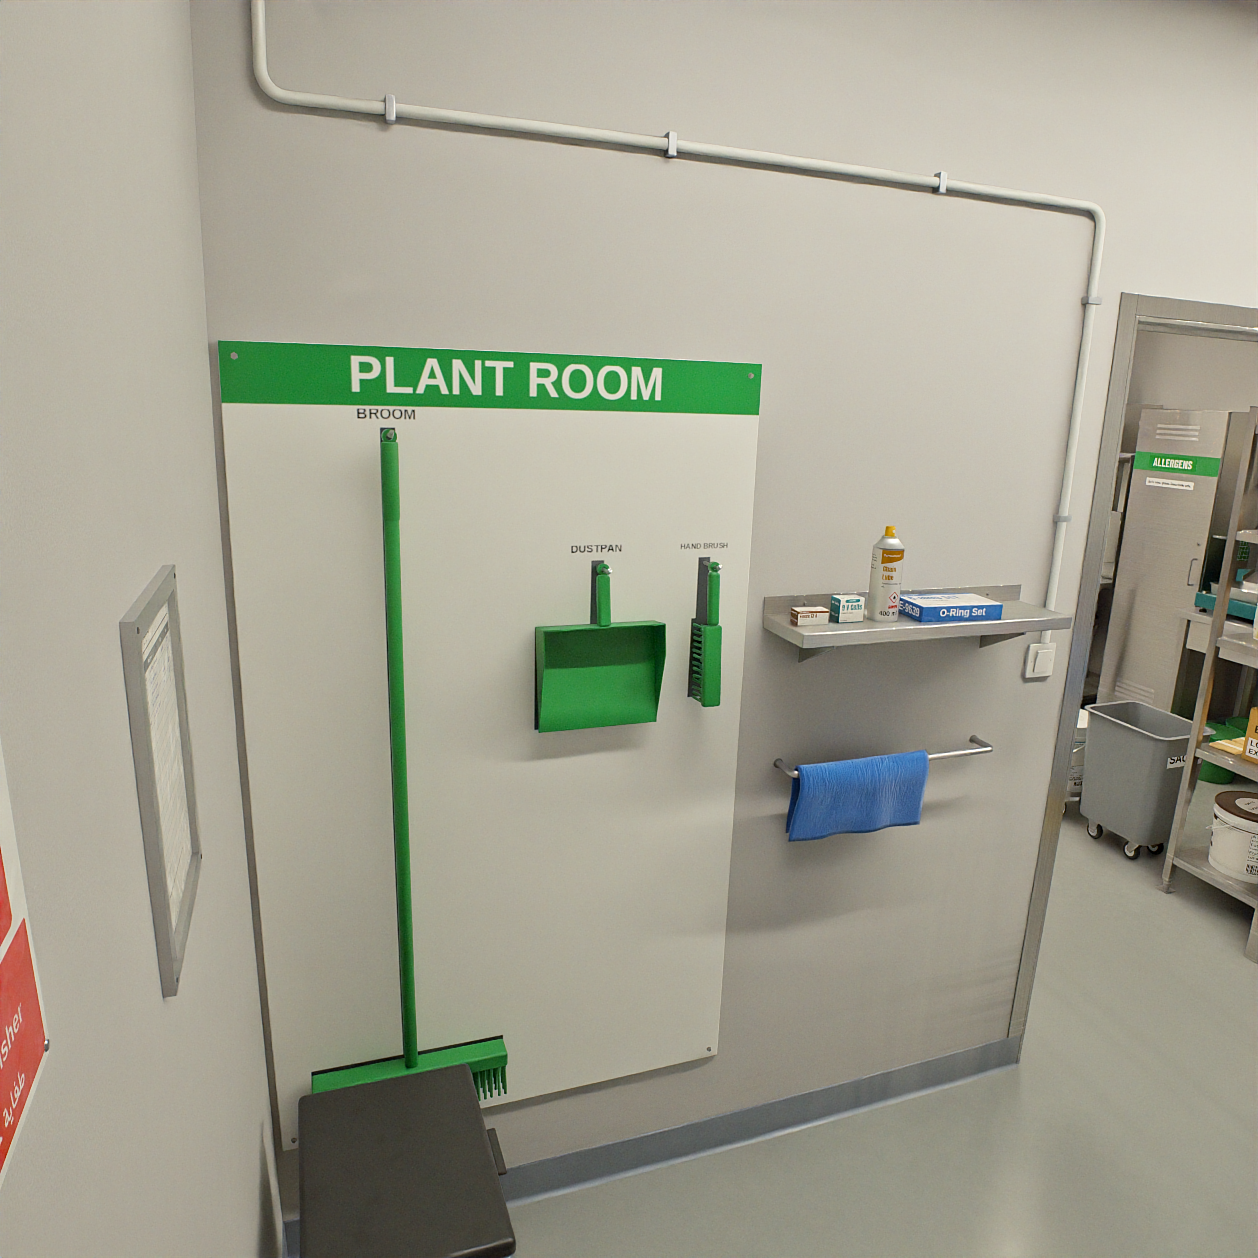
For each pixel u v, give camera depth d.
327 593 1.609
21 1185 0.388
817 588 1.967
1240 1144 2.286
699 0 1.593
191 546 1.135
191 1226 0.804
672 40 1.594
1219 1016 2.796
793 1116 2.321
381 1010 1.840
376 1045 1.855
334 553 1.597
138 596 0.764
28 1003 0.411
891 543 1.872
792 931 2.174
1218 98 2.027
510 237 1.582
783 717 2.017
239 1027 1.347
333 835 1.718
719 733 1.956
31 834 0.442
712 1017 2.139
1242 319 2.200
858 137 1.755
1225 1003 2.860
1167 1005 2.848
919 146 1.803
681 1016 2.106
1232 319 2.188
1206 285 2.142
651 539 1.796
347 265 1.505
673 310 1.713
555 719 1.782
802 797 1.960
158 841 0.728
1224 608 3.268
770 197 1.724
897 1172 2.197
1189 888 3.574
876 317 1.861
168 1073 0.756
